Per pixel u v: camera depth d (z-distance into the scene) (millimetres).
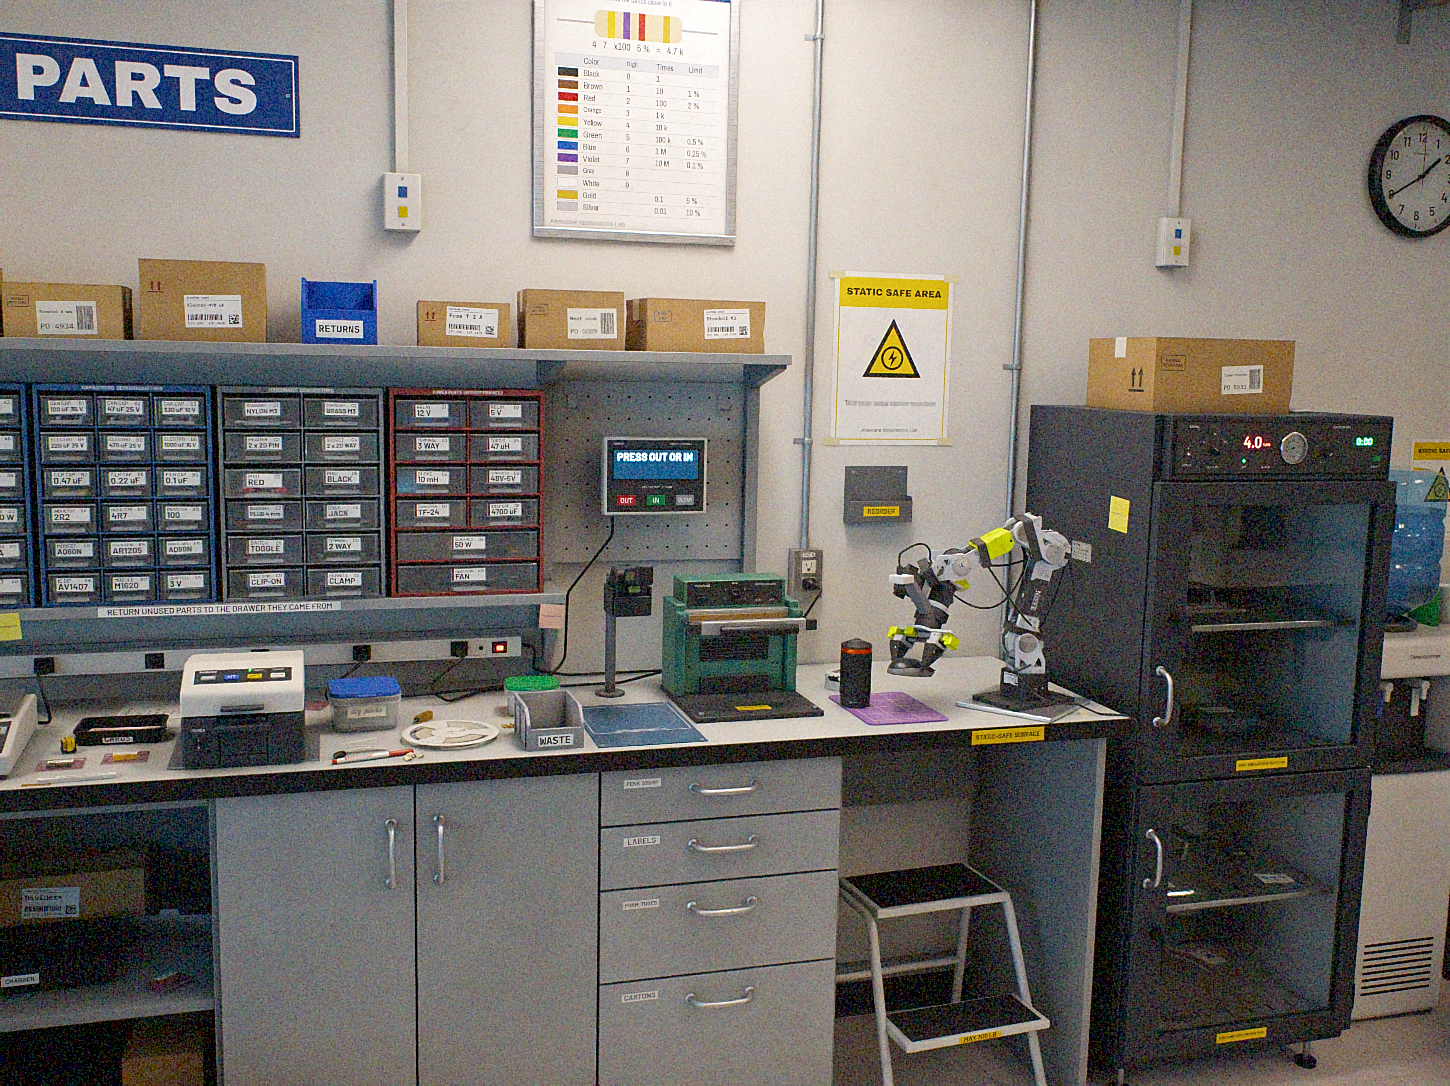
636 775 2548
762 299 3108
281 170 2779
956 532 3327
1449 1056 3268
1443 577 3776
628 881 2571
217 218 2757
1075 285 3332
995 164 3229
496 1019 2532
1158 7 3297
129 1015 2370
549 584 2943
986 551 2816
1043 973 3091
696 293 3062
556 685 2722
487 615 3022
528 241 2940
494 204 2910
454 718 2698
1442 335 3667
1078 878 2941
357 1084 2472
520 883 2511
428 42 2828
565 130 2928
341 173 2813
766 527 3184
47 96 2637
